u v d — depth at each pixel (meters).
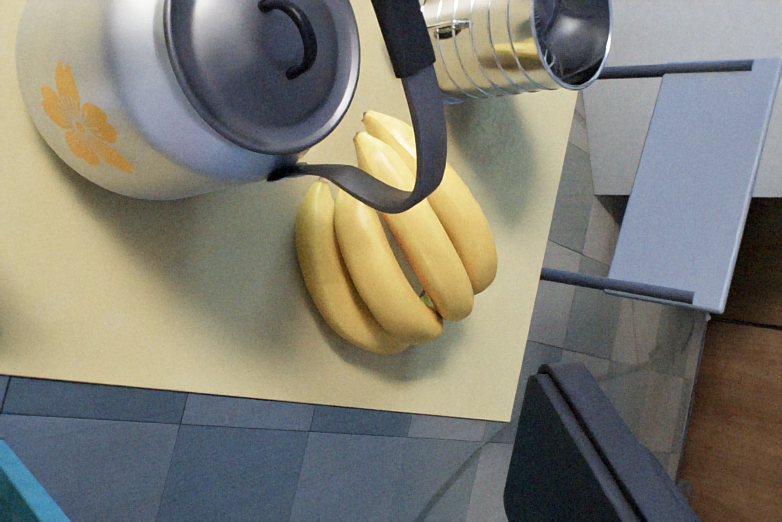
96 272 0.402
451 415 0.631
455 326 0.624
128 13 0.277
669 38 1.790
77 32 0.294
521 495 0.101
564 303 2.076
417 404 0.599
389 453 1.624
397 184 0.459
